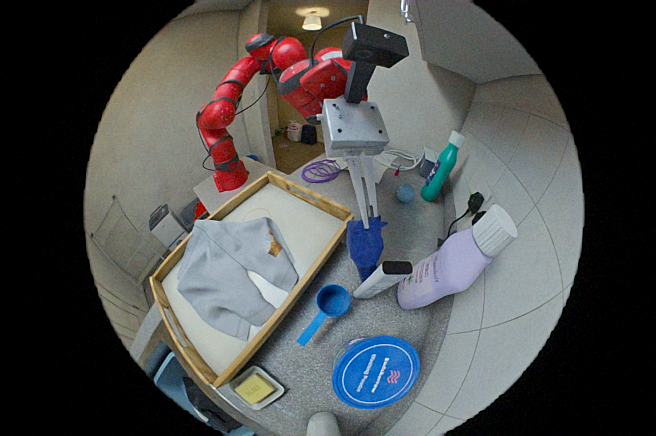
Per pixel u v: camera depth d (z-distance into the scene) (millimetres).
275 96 2641
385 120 760
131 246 492
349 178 563
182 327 135
